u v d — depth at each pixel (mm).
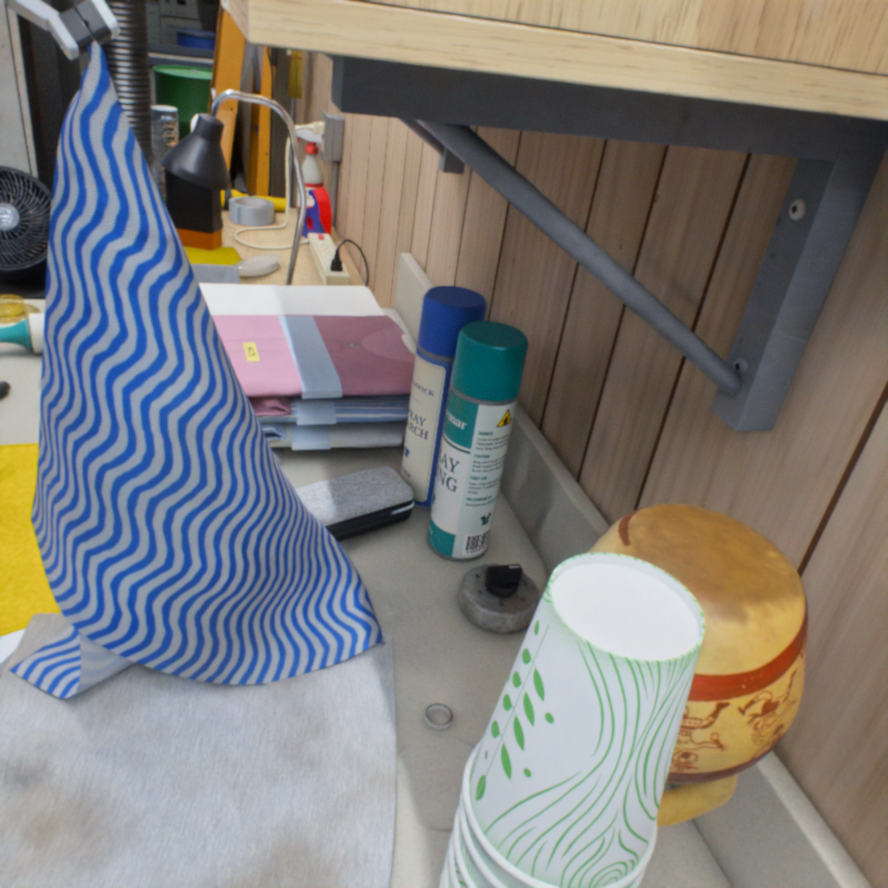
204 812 525
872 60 299
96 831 502
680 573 363
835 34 290
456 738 608
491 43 259
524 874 285
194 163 1261
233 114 2747
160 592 551
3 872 472
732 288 547
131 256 461
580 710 251
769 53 287
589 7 261
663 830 563
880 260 428
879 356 431
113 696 592
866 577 444
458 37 255
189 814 522
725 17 275
